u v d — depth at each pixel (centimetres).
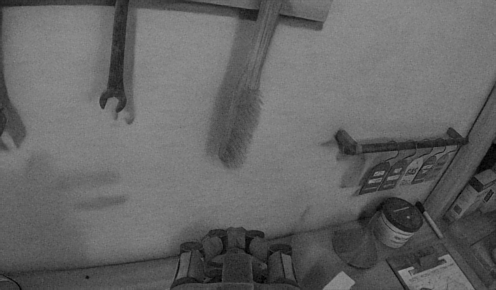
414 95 63.1
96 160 42.7
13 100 32.8
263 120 50.8
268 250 24.3
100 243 52.2
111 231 51.6
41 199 42.2
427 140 67.1
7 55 29.7
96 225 49.5
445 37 56.8
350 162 67.3
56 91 34.9
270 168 58.1
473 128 82.9
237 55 42.3
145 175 47.7
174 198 53.0
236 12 38.7
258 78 41.4
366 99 57.7
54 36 31.2
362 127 62.0
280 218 68.9
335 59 49.3
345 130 60.4
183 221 57.2
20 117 34.4
